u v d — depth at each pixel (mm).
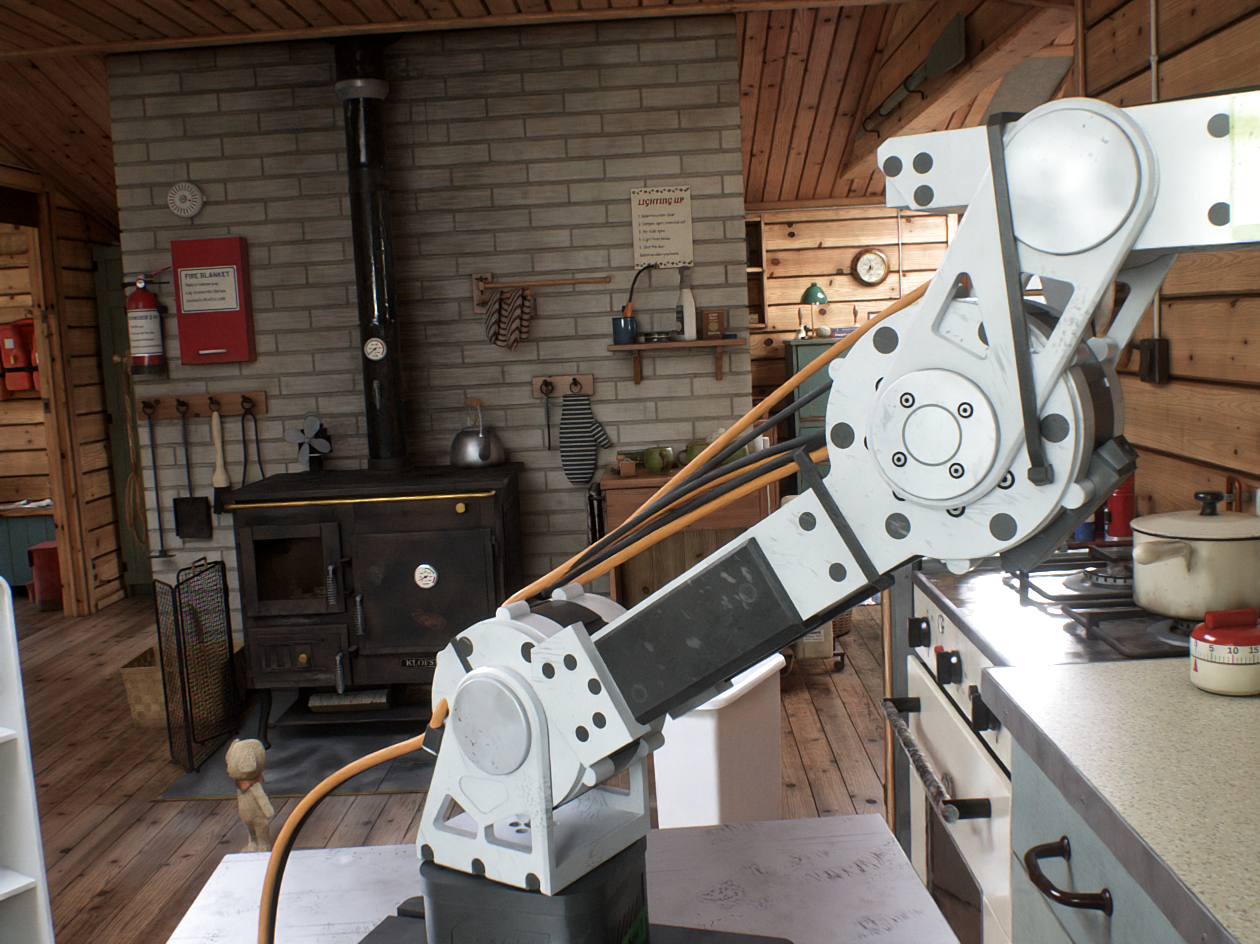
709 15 4080
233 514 3644
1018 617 1470
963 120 5463
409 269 4200
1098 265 349
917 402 382
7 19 3273
